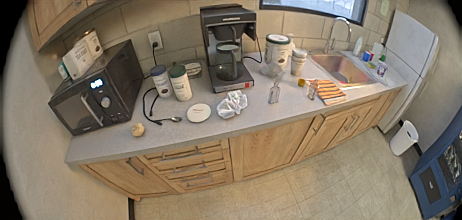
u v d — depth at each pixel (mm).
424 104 1030
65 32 392
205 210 1111
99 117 509
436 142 705
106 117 526
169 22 715
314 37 1034
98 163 559
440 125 688
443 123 620
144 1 564
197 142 561
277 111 629
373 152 1374
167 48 829
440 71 567
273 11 825
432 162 579
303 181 1264
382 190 1019
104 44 628
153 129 571
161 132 561
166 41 794
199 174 878
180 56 899
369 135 1554
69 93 358
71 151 451
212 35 675
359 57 1124
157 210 1067
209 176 832
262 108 642
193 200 1168
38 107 262
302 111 627
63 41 421
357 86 770
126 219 849
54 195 253
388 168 1179
